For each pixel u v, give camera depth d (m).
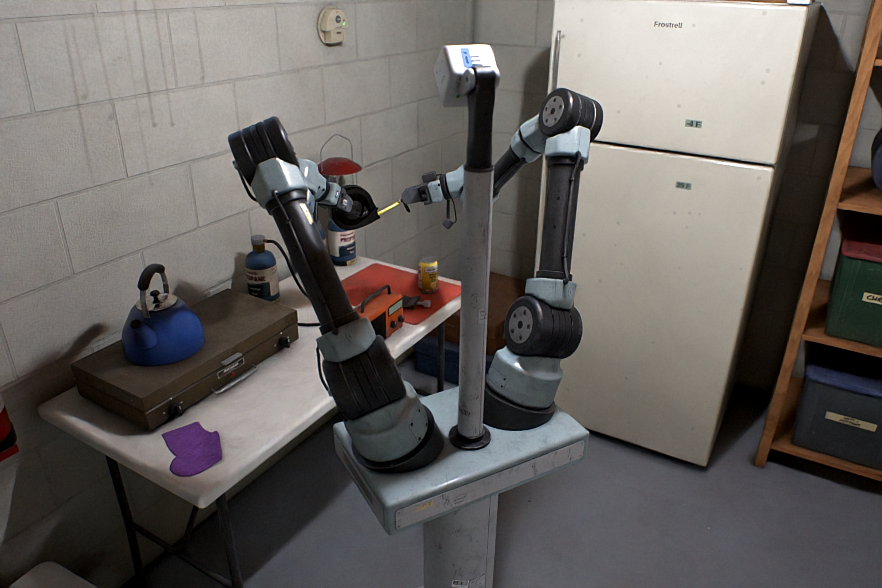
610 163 2.232
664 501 2.376
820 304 2.487
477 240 1.170
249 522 2.267
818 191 2.597
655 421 2.515
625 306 2.402
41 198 1.535
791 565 2.105
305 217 1.227
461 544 1.447
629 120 2.145
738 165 2.026
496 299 3.115
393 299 1.918
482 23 3.057
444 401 1.506
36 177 1.513
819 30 2.391
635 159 2.183
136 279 1.818
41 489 1.704
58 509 1.761
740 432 2.742
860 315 2.185
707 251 2.173
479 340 1.261
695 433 2.446
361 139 2.550
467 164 1.127
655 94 2.073
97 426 1.544
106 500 1.895
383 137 2.672
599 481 2.472
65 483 1.763
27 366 1.598
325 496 2.388
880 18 1.828
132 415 1.527
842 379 2.310
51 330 1.633
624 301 2.396
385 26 2.513
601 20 2.072
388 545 2.183
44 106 1.490
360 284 2.269
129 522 1.841
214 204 1.998
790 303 2.814
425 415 1.323
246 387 1.702
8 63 1.399
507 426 1.408
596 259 2.392
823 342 2.247
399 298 1.940
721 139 2.022
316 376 1.753
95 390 1.580
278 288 2.125
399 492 1.238
